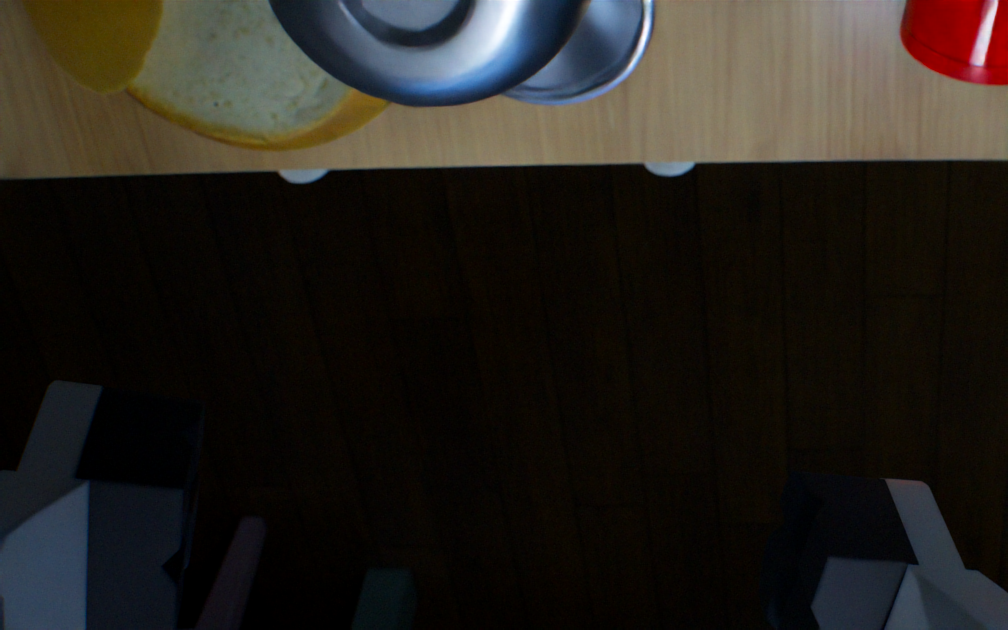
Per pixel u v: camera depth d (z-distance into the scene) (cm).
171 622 14.0
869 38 57.2
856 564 15.4
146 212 153.7
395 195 153.4
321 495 178.7
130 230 155.0
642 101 58.6
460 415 171.5
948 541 16.0
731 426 173.3
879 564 15.4
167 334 163.5
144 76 51.8
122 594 13.7
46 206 152.8
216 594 170.5
